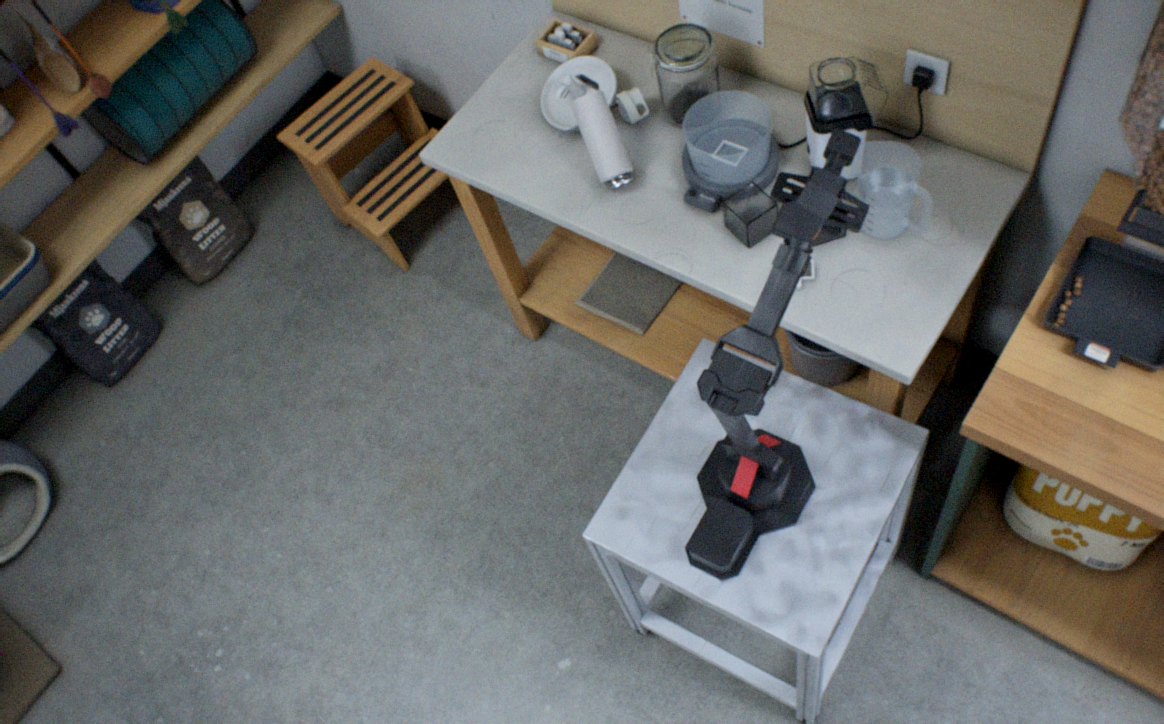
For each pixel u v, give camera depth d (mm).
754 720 2243
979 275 2119
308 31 3009
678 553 1778
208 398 3010
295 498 2773
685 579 1751
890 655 2254
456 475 2709
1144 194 1359
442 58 2950
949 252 1826
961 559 2257
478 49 2786
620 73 2226
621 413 2706
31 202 2815
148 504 2859
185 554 2751
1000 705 2154
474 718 2369
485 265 3055
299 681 2501
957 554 2264
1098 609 2142
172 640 2627
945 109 1884
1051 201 1937
